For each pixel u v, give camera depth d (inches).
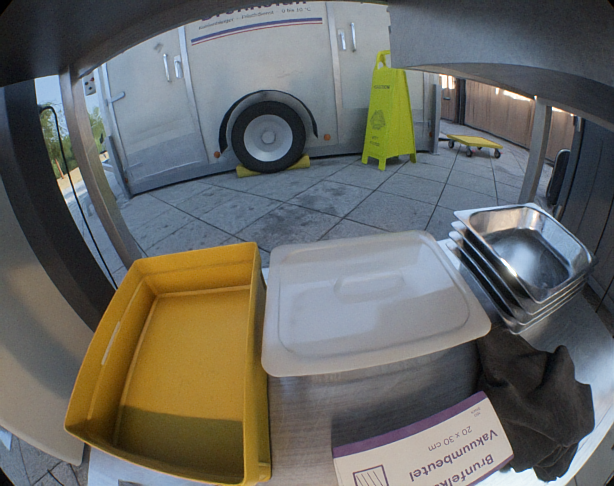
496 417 6.96
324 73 64.84
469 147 77.87
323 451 9.35
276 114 63.53
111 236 16.54
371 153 70.43
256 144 70.31
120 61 47.99
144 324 16.63
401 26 9.57
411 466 6.39
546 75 4.88
